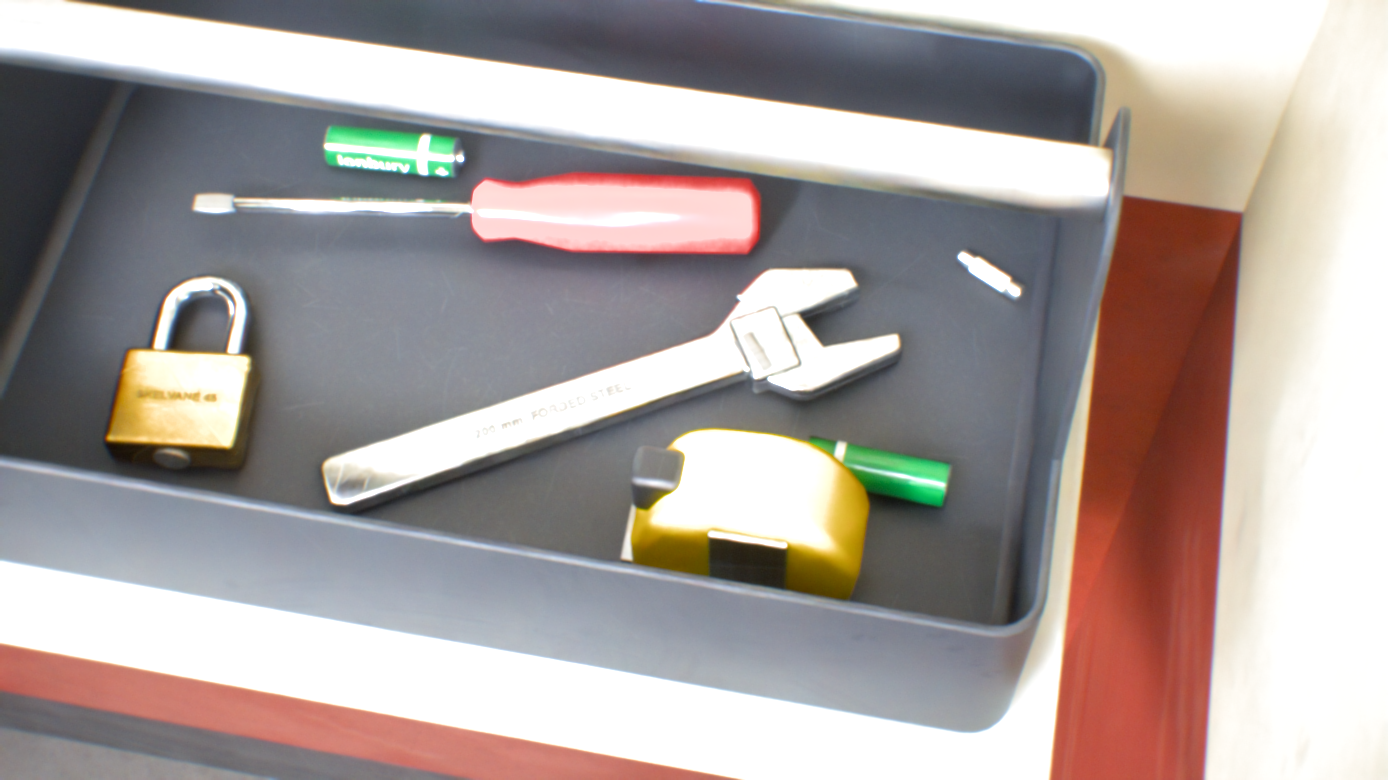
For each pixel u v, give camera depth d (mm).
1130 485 919
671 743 605
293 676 619
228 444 639
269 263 692
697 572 604
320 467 643
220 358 655
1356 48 563
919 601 622
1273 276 637
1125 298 785
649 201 669
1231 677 599
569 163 711
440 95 532
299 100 542
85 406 665
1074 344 544
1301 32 634
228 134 721
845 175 522
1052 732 604
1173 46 652
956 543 631
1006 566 626
